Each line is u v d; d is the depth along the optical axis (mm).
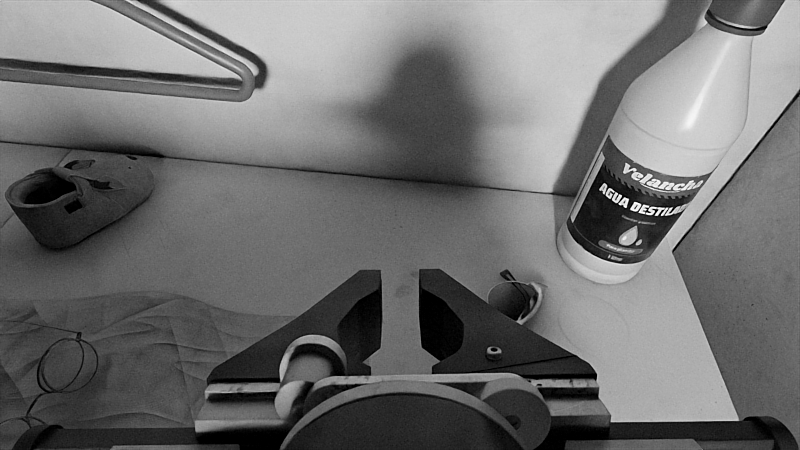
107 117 496
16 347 365
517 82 422
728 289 465
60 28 422
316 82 440
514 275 436
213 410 108
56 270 416
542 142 469
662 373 376
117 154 525
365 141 488
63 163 511
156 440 107
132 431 110
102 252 432
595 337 396
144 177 469
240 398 113
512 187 518
